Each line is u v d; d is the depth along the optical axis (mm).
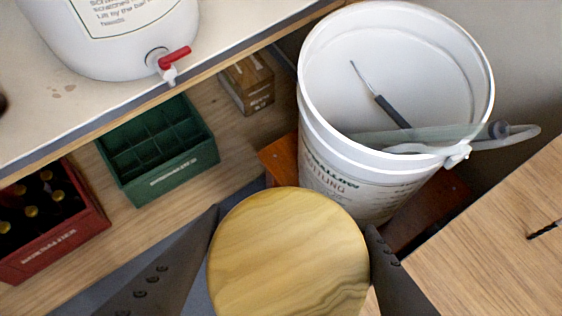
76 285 1247
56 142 685
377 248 164
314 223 166
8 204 1301
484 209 541
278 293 159
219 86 1570
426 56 819
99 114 700
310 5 825
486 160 1025
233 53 791
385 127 1054
